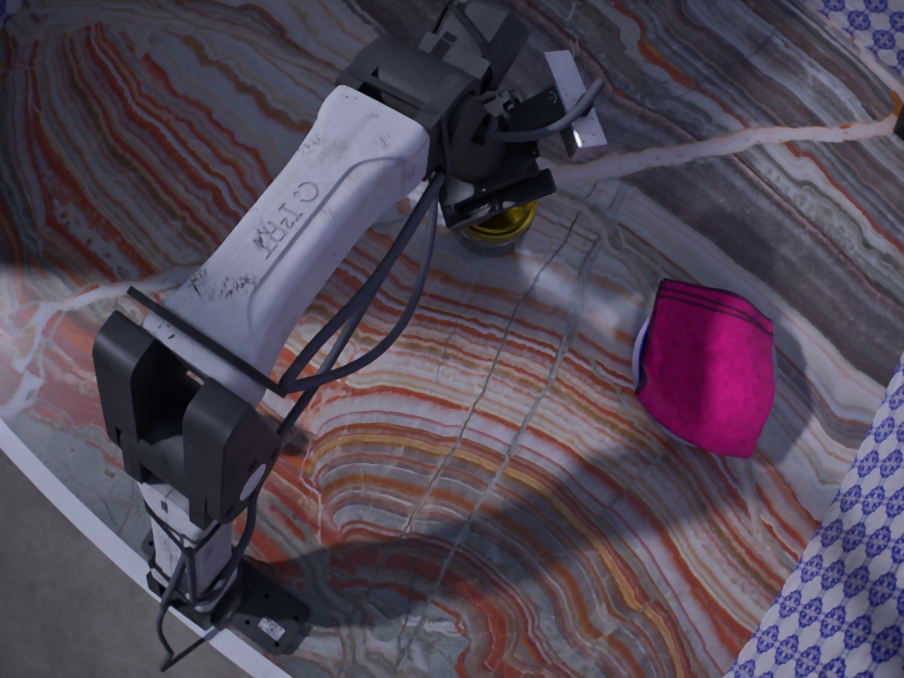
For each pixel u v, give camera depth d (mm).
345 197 338
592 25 778
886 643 443
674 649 654
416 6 781
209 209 735
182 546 400
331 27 776
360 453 690
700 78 766
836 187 744
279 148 747
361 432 694
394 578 669
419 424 696
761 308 717
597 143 480
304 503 681
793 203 739
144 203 737
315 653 654
